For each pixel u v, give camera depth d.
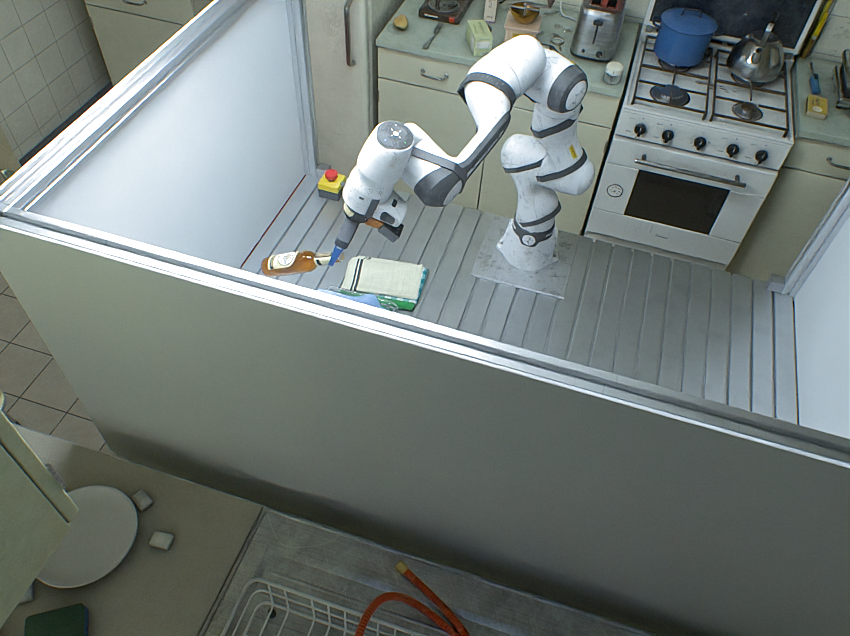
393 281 1.958
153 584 1.279
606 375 0.924
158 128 1.449
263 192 2.012
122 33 3.166
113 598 1.259
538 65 1.415
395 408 1.076
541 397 0.939
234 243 1.921
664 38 2.586
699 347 1.892
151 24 3.081
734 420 0.899
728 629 1.292
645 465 0.982
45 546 0.778
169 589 1.275
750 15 2.612
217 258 1.849
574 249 2.103
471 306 1.944
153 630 1.228
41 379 2.604
